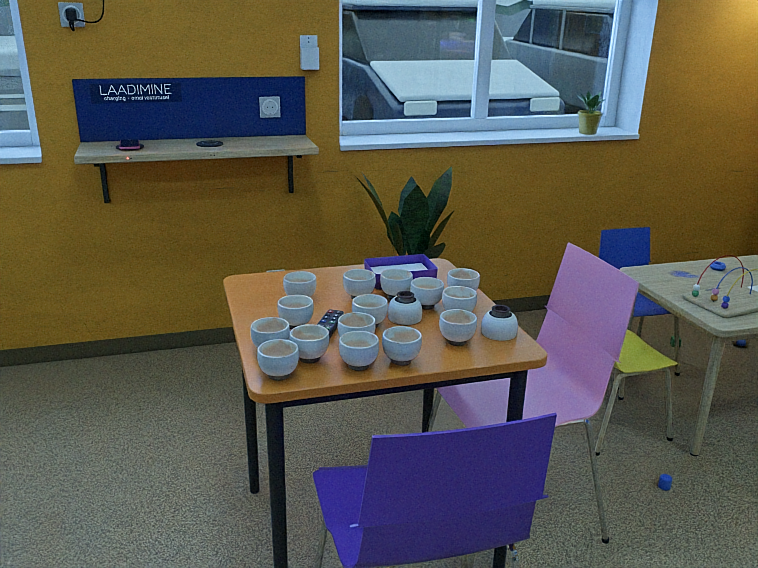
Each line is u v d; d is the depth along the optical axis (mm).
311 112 3056
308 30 2931
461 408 2026
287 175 3128
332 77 3027
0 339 3049
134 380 3006
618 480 2444
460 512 1363
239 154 2759
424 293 1874
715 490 2403
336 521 1571
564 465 2516
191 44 2829
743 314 2466
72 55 2729
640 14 3433
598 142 3491
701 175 3730
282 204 3170
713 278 2778
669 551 2135
